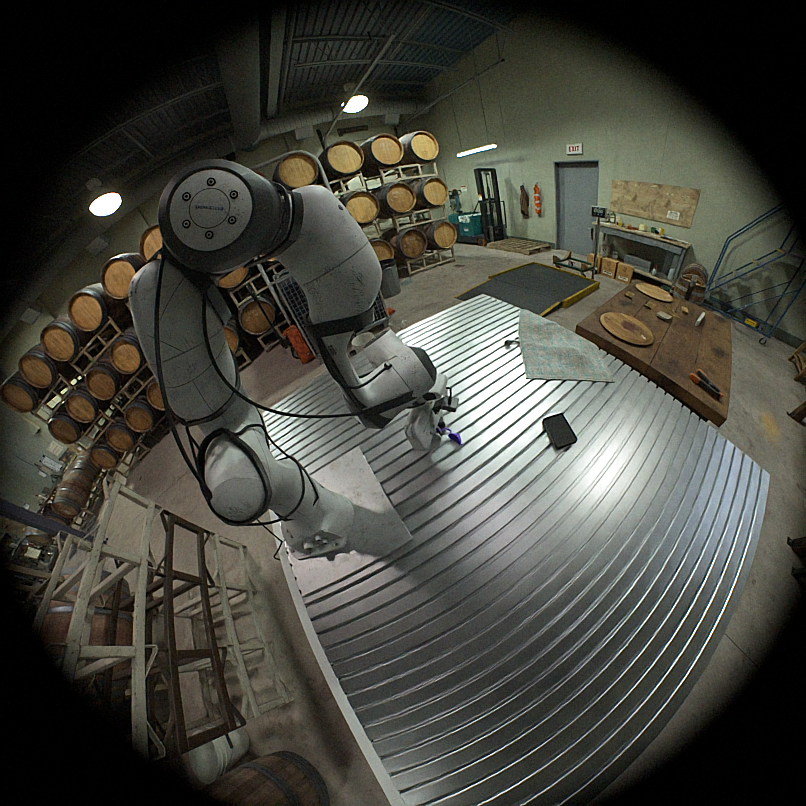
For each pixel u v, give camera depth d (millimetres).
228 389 246
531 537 438
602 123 1386
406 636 361
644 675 160
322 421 831
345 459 687
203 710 525
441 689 269
